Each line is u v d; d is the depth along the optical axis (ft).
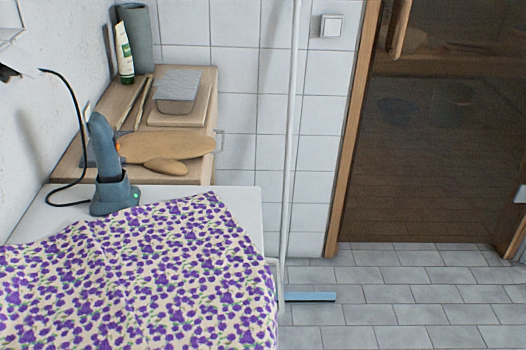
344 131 5.074
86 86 3.443
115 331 1.850
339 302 5.629
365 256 6.342
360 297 5.713
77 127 3.269
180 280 2.120
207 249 2.303
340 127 5.042
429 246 6.585
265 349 1.833
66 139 3.068
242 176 5.386
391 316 5.488
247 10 4.237
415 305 5.649
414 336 5.262
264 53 4.493
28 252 2.211
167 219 2.485
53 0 2.824
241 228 2.453
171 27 4.301
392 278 6.015
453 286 5.950
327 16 4.210
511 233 6.192
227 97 4.763
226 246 2.328
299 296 5.515
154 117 3.411
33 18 2.560
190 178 2.845
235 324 1.928
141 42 4.048
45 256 2.207
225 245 2.334
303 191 5.563
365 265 6.193
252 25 4.323
